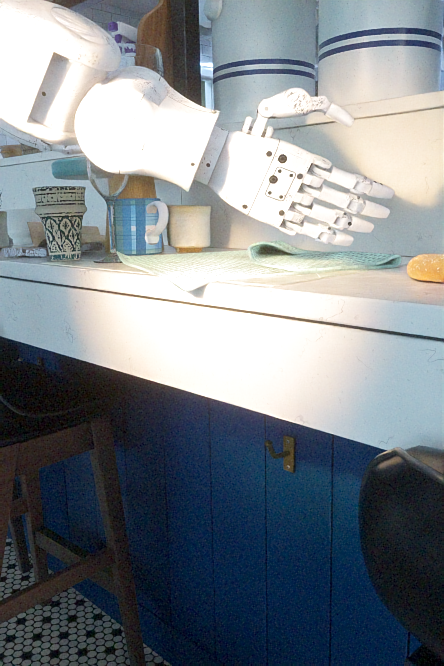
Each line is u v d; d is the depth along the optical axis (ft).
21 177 5.536
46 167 5.203
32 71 1.684
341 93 3.075
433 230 2.852
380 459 1.530
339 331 1.788
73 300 2.818
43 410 3.547
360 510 1.634
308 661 3.511
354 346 1.759
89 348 2.785
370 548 1.603
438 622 1.424
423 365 1.614
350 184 1.933
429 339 1.608
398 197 2.951
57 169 3.344
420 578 1.411
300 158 1.872
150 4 14.072
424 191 2.853
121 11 14.304
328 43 3.102
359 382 1.767
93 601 5.240
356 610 3.198
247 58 3.503
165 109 1.770
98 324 2.700
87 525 5.130
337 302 1.761
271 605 3.660
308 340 1.875
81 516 5.180
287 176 1.898
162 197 4.191
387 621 3.066
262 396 2.053
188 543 4.156
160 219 3.163
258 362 2.041
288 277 2.187
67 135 1.857
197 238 3.437
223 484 3.798
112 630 4.921
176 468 4.118
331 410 1.855
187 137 1.785
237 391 2.135
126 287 2.484
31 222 4.270
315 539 3.324
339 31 3.030
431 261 1.957
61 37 1.661
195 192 3.951
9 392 3.914
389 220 3.004
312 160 1.881
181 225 3.413
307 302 1.838
